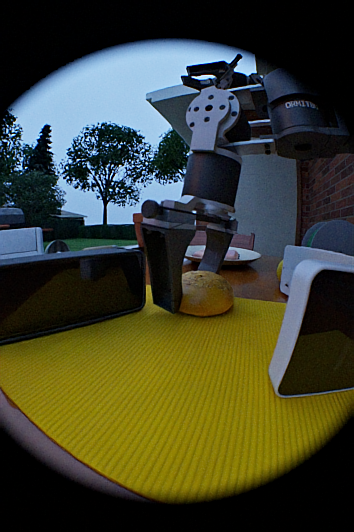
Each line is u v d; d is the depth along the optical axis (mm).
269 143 138
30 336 120
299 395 76
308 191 1740
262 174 1928
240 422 69
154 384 97
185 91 1625
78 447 52
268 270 446
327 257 167
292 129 113
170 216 130
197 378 102
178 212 136
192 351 130
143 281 191
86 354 117
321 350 70
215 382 98
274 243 2033
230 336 149
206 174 159
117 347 130
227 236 238
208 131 142
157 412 77
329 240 725
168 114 2111
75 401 76
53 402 72
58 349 117
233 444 58
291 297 80
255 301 227
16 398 66
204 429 67
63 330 143
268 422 66
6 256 824
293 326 74
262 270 443
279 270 302
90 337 139
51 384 84
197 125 147
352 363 67
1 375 78
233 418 72
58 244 2173
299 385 75
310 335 69
